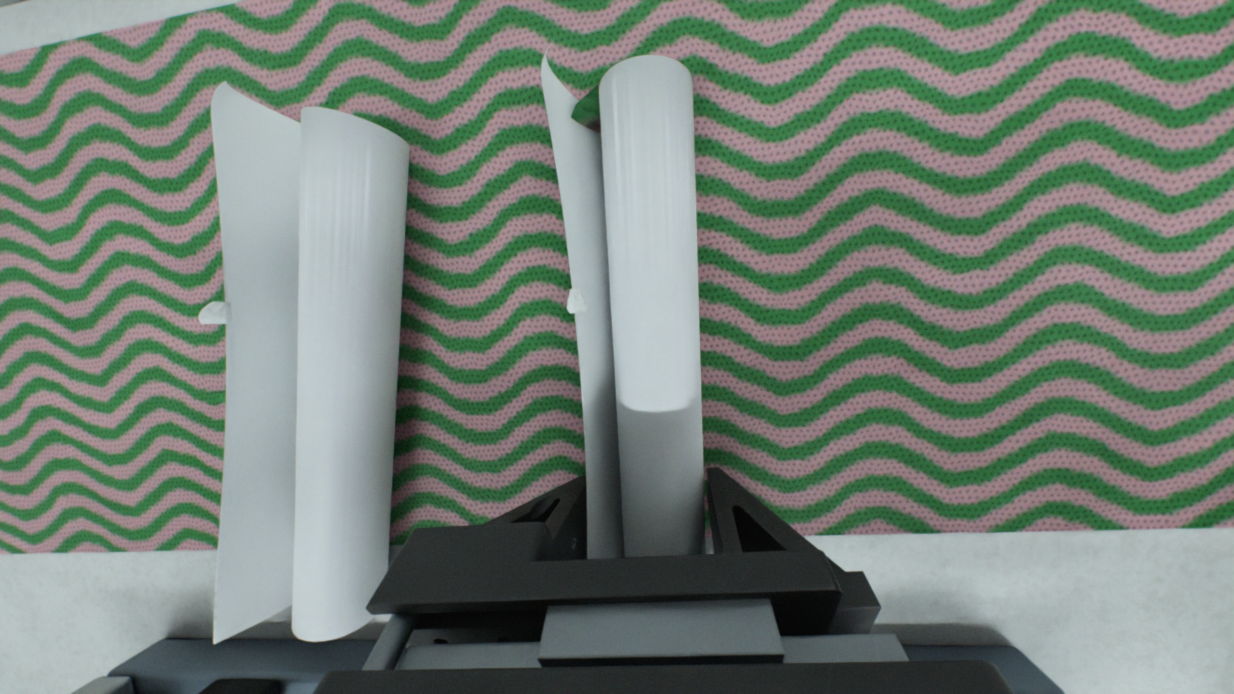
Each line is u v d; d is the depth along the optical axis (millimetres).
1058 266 116
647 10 119
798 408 130
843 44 114
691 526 112
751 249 125
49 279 156
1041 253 116
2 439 169
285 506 134
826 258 123
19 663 188
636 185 99
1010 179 114
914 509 130
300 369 117
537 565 69
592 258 120
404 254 137
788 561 64
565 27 122
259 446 124
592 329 120
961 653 130
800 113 118
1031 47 109
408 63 129
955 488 128
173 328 152
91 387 160
